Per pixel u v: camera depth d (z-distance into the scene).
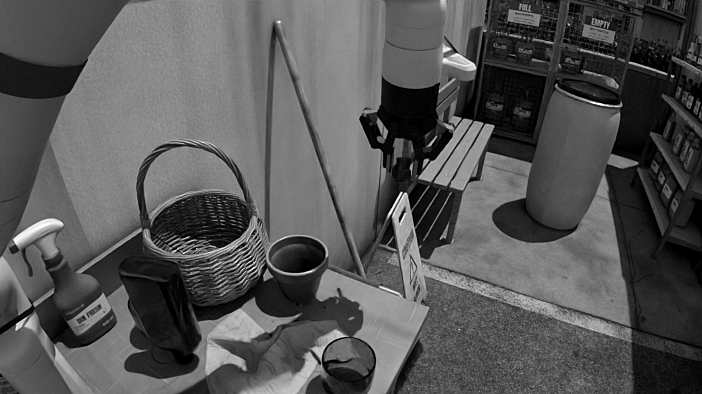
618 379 1.365
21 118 0.174
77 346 0.561
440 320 1.734
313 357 0.587
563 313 1.736
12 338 0.334
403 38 0.386
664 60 3.311
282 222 1.271
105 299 0.585
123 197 0.686
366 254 2.145
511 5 2.993
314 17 1.084
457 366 1.510
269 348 0.543
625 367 1.414
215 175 0.918
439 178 2.017
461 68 0.432
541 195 2.305
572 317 1.705
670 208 2.144
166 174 0.774
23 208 0.240
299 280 0.625
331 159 1.464
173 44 0.684
